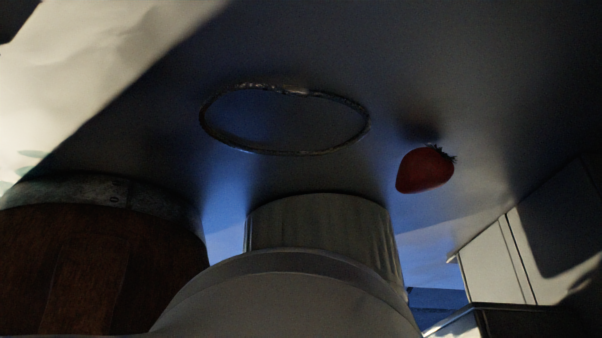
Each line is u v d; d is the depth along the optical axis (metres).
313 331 0.094
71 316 0.177
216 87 0.209
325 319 0.100
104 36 0.185
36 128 0.230
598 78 0.209
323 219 0.268
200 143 0.242
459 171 0.268
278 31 0.185
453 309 3.120
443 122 0.232
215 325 0.099
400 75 0.205
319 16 0.179
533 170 0.269
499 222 0.312
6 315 0.203
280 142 0.243
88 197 0.246
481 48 0.194
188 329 0.099
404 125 0.233
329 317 0.101
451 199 0.294
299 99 0.217
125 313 0.213
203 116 0.221
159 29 0.183
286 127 0.233
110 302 0.185
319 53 0.194
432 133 0.239
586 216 0.245
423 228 0.325
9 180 0.266
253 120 0.228
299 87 0.209
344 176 0.270
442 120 0.231
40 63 0.196
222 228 0.319
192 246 0.264
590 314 0.234
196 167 0.259
